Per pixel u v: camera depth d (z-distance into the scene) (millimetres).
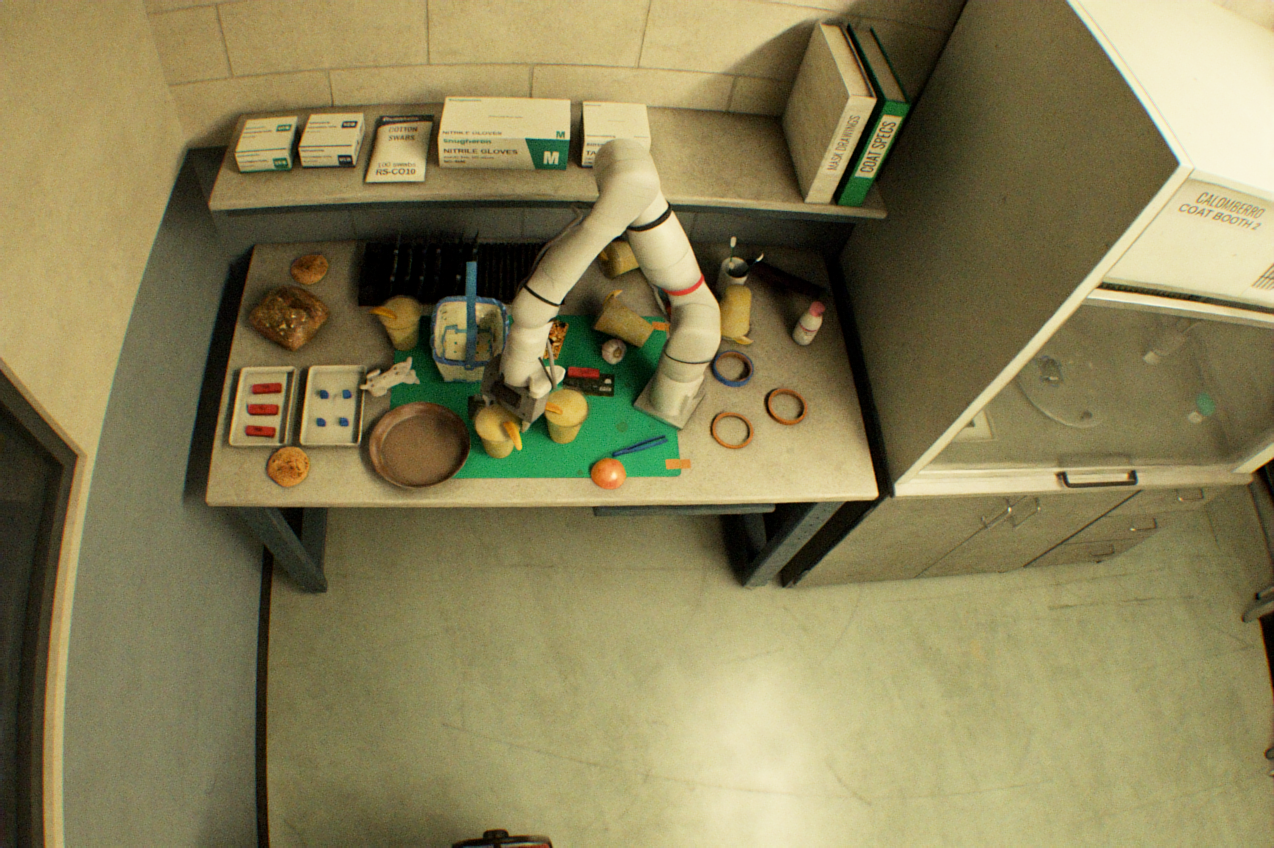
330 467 1698
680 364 1649
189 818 1512
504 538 2577
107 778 1168
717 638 2515
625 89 1619
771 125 1682
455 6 1381
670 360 1646
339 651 2344
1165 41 1076
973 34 1362
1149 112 935
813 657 2521
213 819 1657
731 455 1829
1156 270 1186
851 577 2496
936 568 2501
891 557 2339
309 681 2288
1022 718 2493
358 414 1758
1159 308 1230
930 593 2665
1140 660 2633
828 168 1492
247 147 1415
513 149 1480
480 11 1399
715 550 2646
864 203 1607
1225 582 2831
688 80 1605
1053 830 2315
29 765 948
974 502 1973
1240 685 2624
